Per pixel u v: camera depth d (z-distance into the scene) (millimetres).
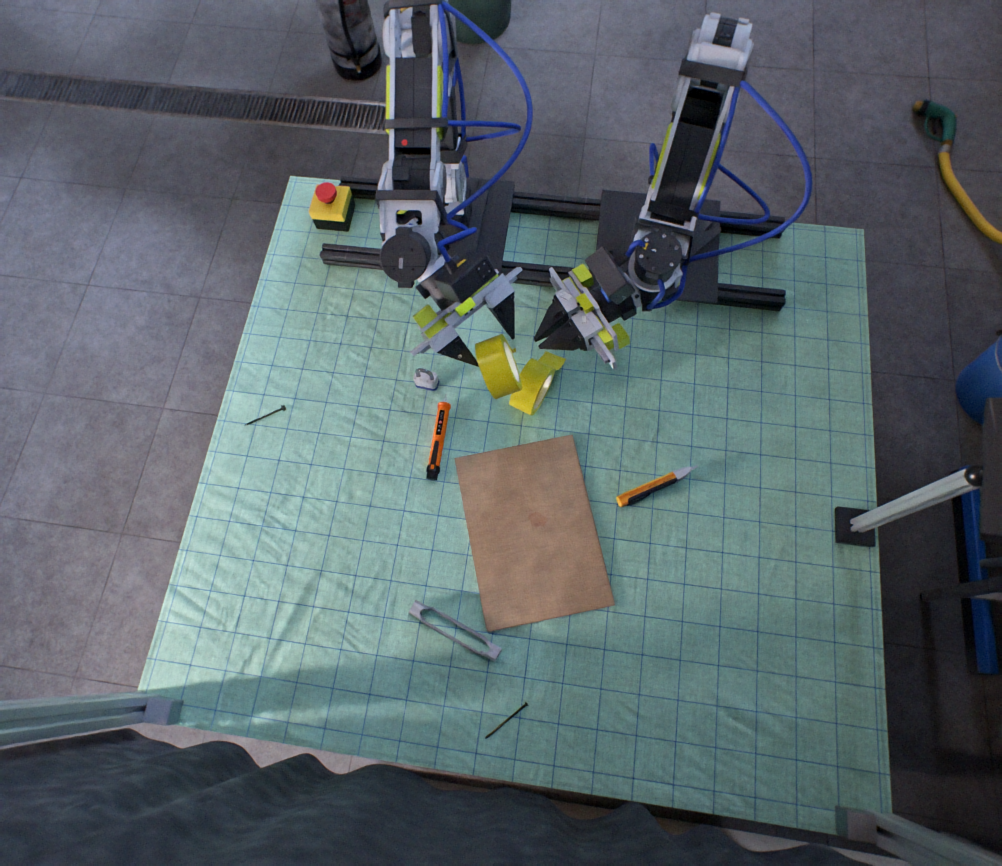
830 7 2490
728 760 974
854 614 1036
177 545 1894
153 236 2256
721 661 1020
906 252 2127
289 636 1057
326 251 1262
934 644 1731
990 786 1619
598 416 1162
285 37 2544
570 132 2339
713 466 1125
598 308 956
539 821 814
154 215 2286
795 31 2458
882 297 2076
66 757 798
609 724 996
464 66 2461
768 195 2220
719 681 1011
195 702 1028
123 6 2629
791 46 2434
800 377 1173
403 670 1033
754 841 1508
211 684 1036
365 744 999
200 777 832
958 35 2418
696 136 895
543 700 1011
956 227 2151
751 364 1185
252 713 1020
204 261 2215
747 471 1119
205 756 898
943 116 2262
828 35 2445
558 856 681
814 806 950
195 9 2611
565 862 670
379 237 1304
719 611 1045
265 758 1698
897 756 1647
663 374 1184
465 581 1076
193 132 2403
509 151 2320
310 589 1080
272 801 750
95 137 2412
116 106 2470
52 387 2078
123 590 1856
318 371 1211
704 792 961
